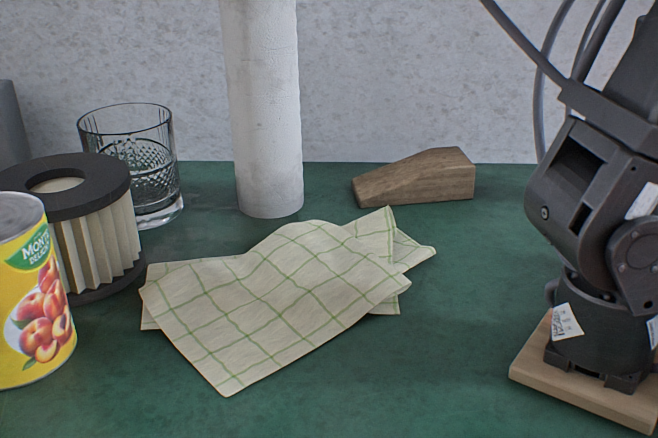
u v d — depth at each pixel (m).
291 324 0.455
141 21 0.650
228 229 0.581
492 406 0.388
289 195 0.592
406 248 0.540
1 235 0.375
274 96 0.543
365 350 0.434
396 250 0.539
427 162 0.623
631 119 0.308
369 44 0.647
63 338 0.425
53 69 0.680
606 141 0.325
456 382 0.406
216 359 0.427
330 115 0.685
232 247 0.554
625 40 0.630
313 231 0.533
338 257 0.508
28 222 0.388
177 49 0.661
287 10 0.520
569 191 0.340
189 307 0.471
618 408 0.370
